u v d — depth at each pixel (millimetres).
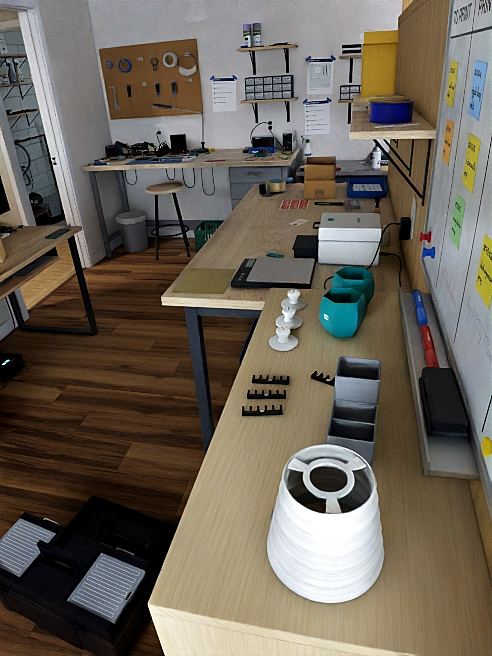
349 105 3625
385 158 3710
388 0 3320
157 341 2933
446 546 551
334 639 469
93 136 4042
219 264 1612
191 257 4192
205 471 686
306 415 781
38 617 1359
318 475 575
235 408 809
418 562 537
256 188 2564
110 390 2509
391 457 685
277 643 494
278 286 1394
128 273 3960
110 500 1854
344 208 2117
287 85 3632
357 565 484
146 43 3848
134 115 4165
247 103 3922
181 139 4055
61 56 3503
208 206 4478
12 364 2659
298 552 494
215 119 4049
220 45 3735
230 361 2682
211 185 4365
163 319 3186
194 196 4458
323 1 3418
